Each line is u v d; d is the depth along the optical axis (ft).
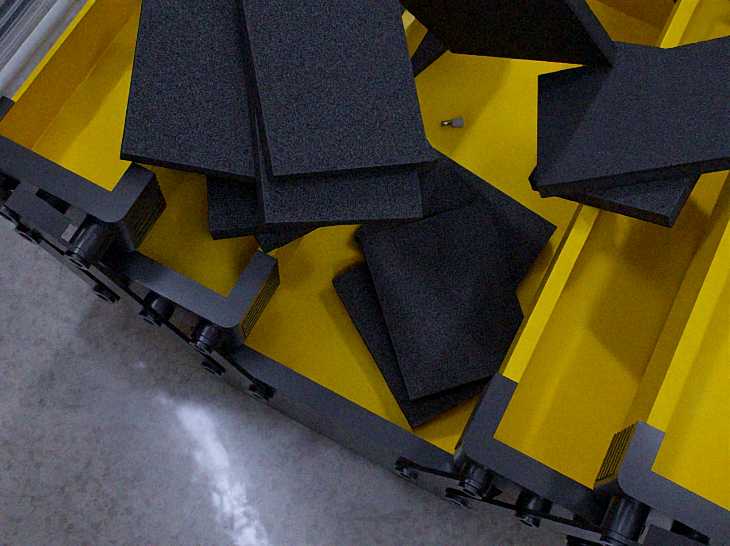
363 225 2.160
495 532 1.968
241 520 1.963
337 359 2.088
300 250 2.179
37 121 1.719
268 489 1.988
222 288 1.848
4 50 2.382
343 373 2.076
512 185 2.269
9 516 1.952
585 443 1.770
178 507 1.969
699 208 1.965
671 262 1.916
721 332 1.680
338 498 1.985
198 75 1.592
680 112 1.708
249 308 1.678
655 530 1.394
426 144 1.640
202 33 1.609
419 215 1.655
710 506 1.406
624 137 1.729
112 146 1.757
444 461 1.758
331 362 2.084
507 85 2.373
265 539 1.950
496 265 2.039
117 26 1.829
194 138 1.569
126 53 1.833
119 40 1.843
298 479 1.998
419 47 2.359
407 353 1.997
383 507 1.981
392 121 1.623
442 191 2.187
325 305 2.133
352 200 1.613
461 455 1.647
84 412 2.039
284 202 1.566
